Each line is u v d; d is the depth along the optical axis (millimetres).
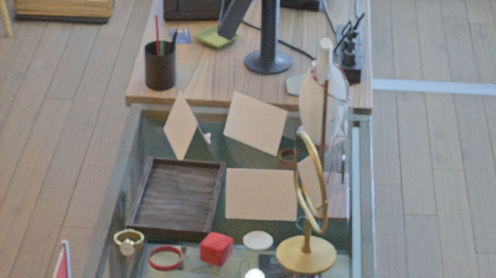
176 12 3346
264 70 3129
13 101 4782
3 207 4190
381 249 4036
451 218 4189
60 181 4328
